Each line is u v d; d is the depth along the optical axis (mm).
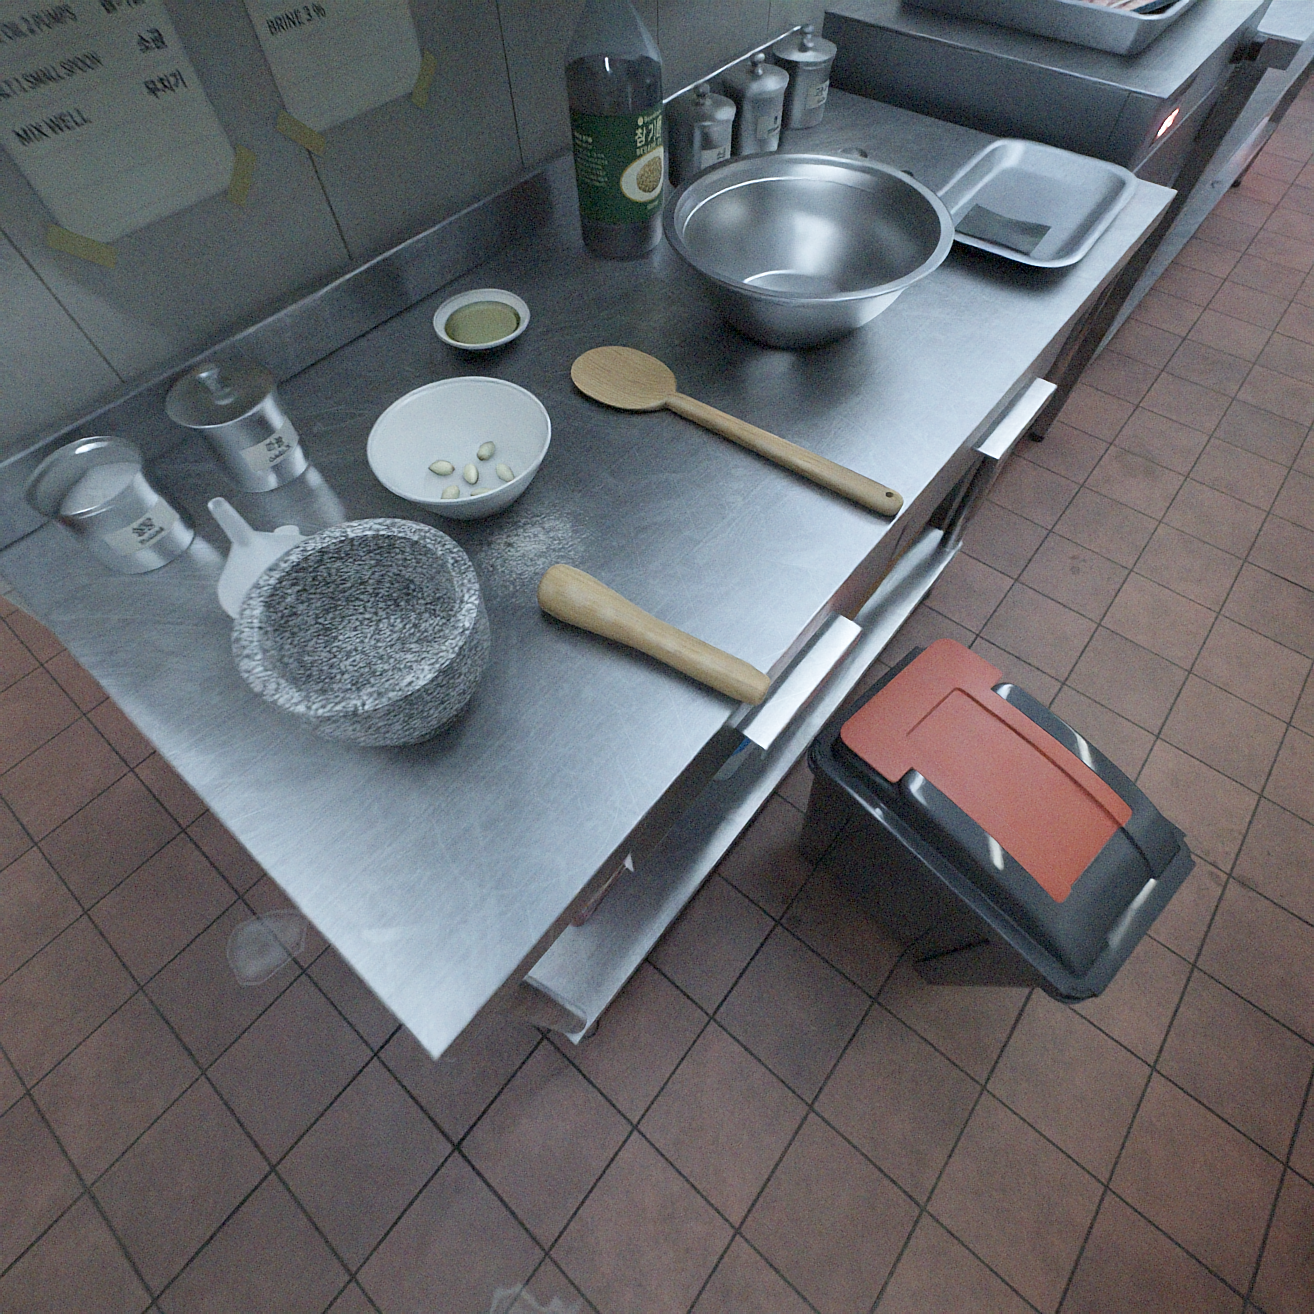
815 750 913
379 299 718
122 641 528
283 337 662
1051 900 761
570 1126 1066
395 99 643
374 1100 1088
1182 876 817
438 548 440
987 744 846
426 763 471
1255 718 1408
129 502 517
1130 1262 973
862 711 876
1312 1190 1012
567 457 625
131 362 594
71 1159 1055
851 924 1213
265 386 562
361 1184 1033
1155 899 804
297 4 546
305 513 594
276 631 434
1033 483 1759
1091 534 1668
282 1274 981
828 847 1143
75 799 1357
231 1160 1051
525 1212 1013
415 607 500
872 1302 956
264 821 452
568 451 629
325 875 433
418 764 471
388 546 459
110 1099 1094
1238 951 1181
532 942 411
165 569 564
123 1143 1064
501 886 428
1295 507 1703
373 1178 1037
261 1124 1074
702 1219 1005
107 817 1337
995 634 1523
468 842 443
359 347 714
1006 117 946
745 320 652
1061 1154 1039
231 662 516
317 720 389
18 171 479
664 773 465
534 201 801
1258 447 1813
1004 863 771
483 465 603
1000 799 811
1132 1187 1017
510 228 796
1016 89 919
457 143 713
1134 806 816
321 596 466
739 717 515
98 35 471
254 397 553
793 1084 1090
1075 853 790
